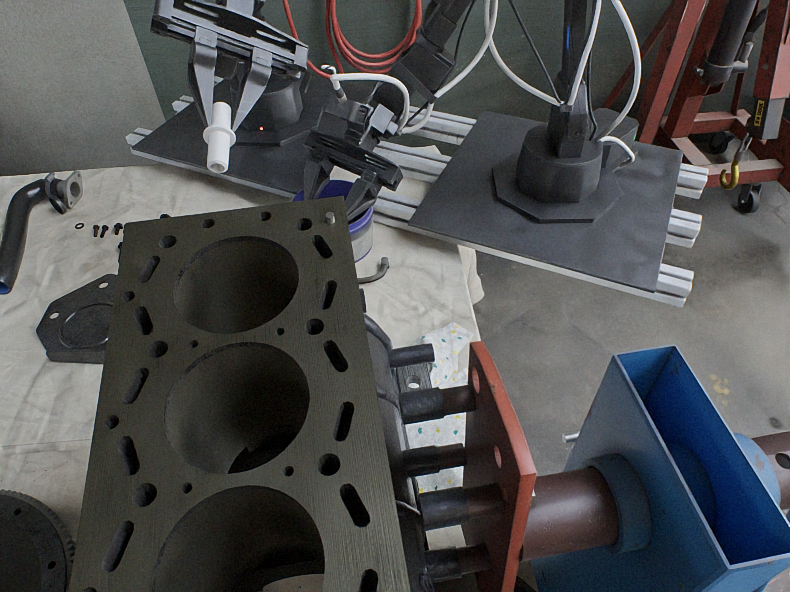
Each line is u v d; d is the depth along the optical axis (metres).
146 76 1.982
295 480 0.292
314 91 1.206
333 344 0.346
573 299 1.899
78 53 1.896
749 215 2.170
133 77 1.979
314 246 0.388
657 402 0.439
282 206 0.411
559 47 2.107
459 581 0.561
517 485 0.332
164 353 0.355
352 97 1.184
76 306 0.859
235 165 1.026
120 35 1.873
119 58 1.926
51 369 0.785
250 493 0.300
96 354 0.770
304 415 0.408
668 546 0.360
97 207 1.030
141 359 0.335
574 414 1.603
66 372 0.781
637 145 1.040
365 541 0.274
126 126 2.106
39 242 0.968
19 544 0.607
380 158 0.789
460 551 0.448
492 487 0.379
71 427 0.720
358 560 0.269
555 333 1.802
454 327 0.796
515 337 1.795
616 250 0.852
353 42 1.993
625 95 2.292
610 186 0.944
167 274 0.374
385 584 0.263
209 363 0.346
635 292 0.847
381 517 0.281
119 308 0.358
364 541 0.274
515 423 0.344
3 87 1.942
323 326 0.356
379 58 2.002
